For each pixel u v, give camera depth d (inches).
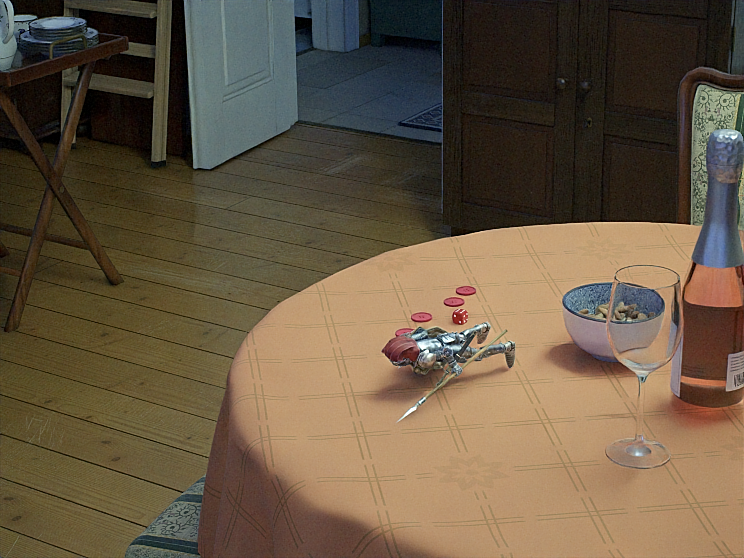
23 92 209.68
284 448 68.90
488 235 92.91
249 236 183.20
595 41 160.15
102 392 145.17
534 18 163.14
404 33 265.14
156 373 148.81
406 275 88.23
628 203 164.04
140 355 152.67
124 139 216.32
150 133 213.60
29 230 170.81
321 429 70.98
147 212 191.59
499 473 66.97
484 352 75.39
